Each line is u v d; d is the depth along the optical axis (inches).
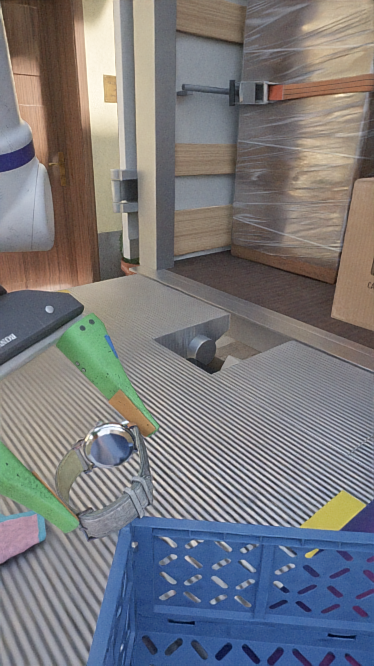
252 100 46.83
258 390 27.00
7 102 24.89
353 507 18.56
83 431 22.94
